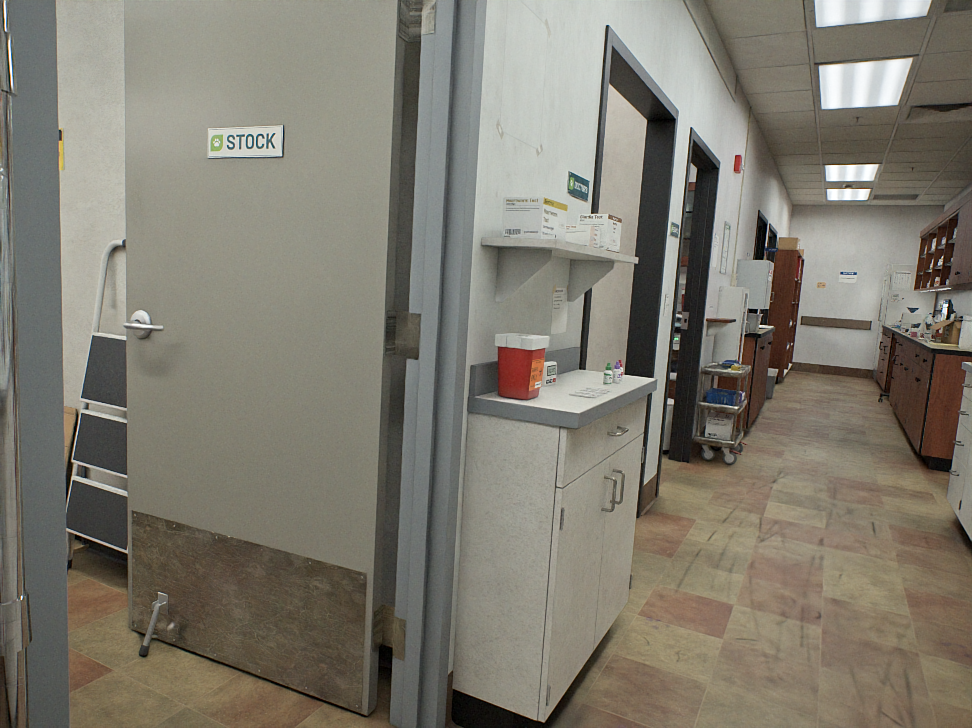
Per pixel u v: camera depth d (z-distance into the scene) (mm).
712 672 2125
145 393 2022
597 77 2262
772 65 4474
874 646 2348
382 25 1587
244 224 1809
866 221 10572
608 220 2063
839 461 5040
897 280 9810
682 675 2098
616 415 1947
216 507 1947
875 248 10547
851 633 2430
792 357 11181
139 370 2023
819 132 6203
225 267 1850
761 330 5945
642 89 2815
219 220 1843
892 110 5340
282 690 1901
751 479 4395
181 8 1827
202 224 1869
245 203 1801
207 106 1823
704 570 2904
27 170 718
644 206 3362
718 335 5175
